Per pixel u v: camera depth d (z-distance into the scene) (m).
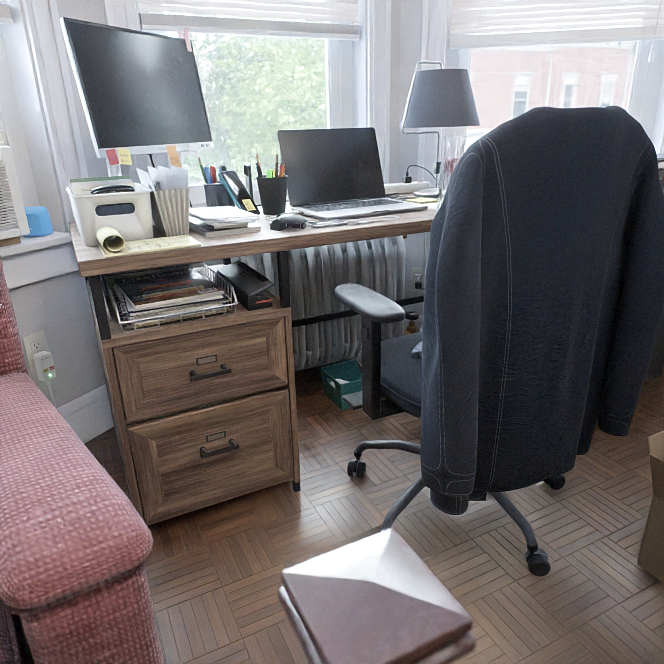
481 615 1.156
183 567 1.305
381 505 1.497
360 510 1.480
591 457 1.681
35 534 0.616
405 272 2.419
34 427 0.812
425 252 2.253
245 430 1.421
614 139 0.922
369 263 2.167
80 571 0.601
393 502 1.507
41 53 1.507
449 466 1.010
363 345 1.209
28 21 1.469
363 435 1.836
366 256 2.074
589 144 0.900
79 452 0.754
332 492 1.555
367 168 1.749
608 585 1.221
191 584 1.255
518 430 1.079
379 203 1.663
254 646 1.101
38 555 0.596
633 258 1.099
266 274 1.919
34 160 1.636
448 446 0.991
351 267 2.063
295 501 1.522
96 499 0.664
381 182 1.772
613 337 1.176
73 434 0.822
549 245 0.953
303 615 0.398
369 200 1.729
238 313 1.325
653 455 1.131
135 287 1.358
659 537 1.209
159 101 1.440
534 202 0.917
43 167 1.626
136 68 1.369
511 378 1.034
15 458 0.737
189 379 1.305
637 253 1.090
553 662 1.051
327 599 0.404
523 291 0.973
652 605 1.168
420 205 1.595
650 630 1.111
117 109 1.316
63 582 0.591
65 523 0.631
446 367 0.935
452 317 0.907
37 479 0.692
